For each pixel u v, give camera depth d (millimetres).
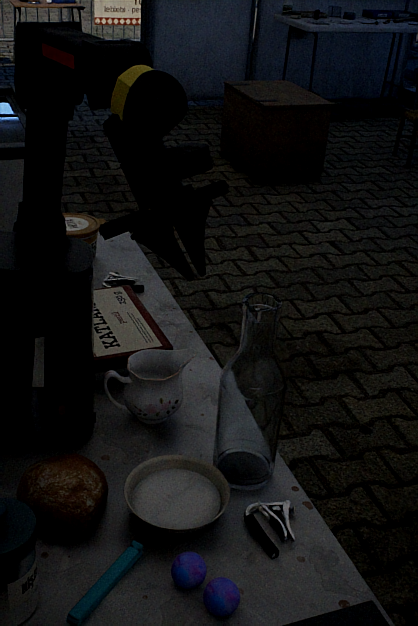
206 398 1031
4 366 862
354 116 6014
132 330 1094
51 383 868
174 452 925
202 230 839
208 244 3594
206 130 5408
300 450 2264
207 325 2901
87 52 831
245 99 4403
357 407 2480
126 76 778
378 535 1972
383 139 5503
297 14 5563
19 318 824
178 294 3119
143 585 743
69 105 1057
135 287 1292
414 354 2805
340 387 2578
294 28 6058
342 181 4572
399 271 3457
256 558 783
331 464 2215
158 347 1058
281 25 6003
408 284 3340
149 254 3449
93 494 794
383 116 6137
